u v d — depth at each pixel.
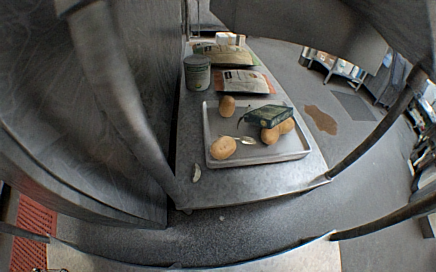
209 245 0.593
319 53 1.533
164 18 0.577
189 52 1.232
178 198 0.392
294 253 0.379
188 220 0.662
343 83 1.765
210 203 0.479
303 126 0.715
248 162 0.528
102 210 0.173
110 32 0.073
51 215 0.507
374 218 0.560
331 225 0.613
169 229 0.628
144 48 0.368
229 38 1.334
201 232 0.630
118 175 0.234
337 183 0.776
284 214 0.682
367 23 0.135
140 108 0.144
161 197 0.497
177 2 0.963
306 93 1.384
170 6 0.687
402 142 1.083
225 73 0.849
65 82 0.106
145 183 0.365
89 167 0.156
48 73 0.074
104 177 0.189
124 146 0.269
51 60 0.073
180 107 0.757
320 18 0.174
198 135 0.651
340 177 0.802
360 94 1.666
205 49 1.034
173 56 0.923
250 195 0.499
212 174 0.544
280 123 0.569
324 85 1.575
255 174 0.548
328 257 0.341
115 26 0.075
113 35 0.077
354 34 0.178
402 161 0.851
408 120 1.782
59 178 0.098
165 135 0.659
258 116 0.548
